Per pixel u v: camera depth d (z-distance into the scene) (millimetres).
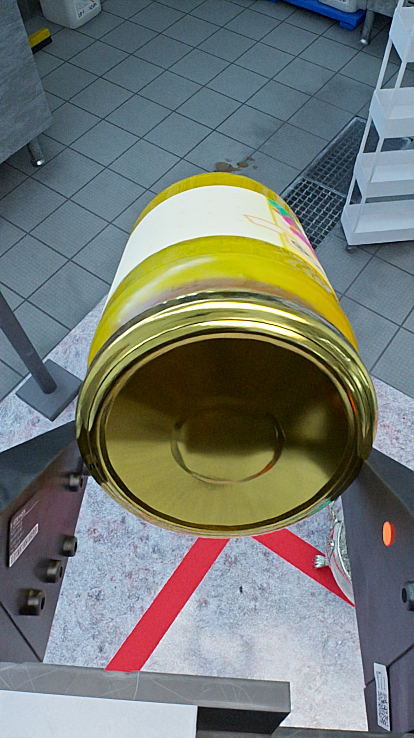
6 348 1589
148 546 560
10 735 71
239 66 2240
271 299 131
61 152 1999
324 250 1749
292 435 147
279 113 2087
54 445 146
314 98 2129
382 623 129
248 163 1952
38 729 72
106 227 1813
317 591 536
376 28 2365
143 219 220
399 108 1401
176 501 161
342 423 145
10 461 130
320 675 500
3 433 624
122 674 77
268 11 2443
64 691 75
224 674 502
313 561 550
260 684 77
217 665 506
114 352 133
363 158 1553
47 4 2355
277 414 143
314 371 136
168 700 75
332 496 162
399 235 1689
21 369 1553
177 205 202
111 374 135
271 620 524
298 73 2210
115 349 133
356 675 500
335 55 2269
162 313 129
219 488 158
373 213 1759
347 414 144
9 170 1957
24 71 1621
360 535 152
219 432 146
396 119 1308
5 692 75
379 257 1731
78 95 2164
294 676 500
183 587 540
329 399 141
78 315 1641
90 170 1949
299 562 550
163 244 169
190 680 77
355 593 152
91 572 548
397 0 2064
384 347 1569
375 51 2280
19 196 1892
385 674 124
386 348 1567
